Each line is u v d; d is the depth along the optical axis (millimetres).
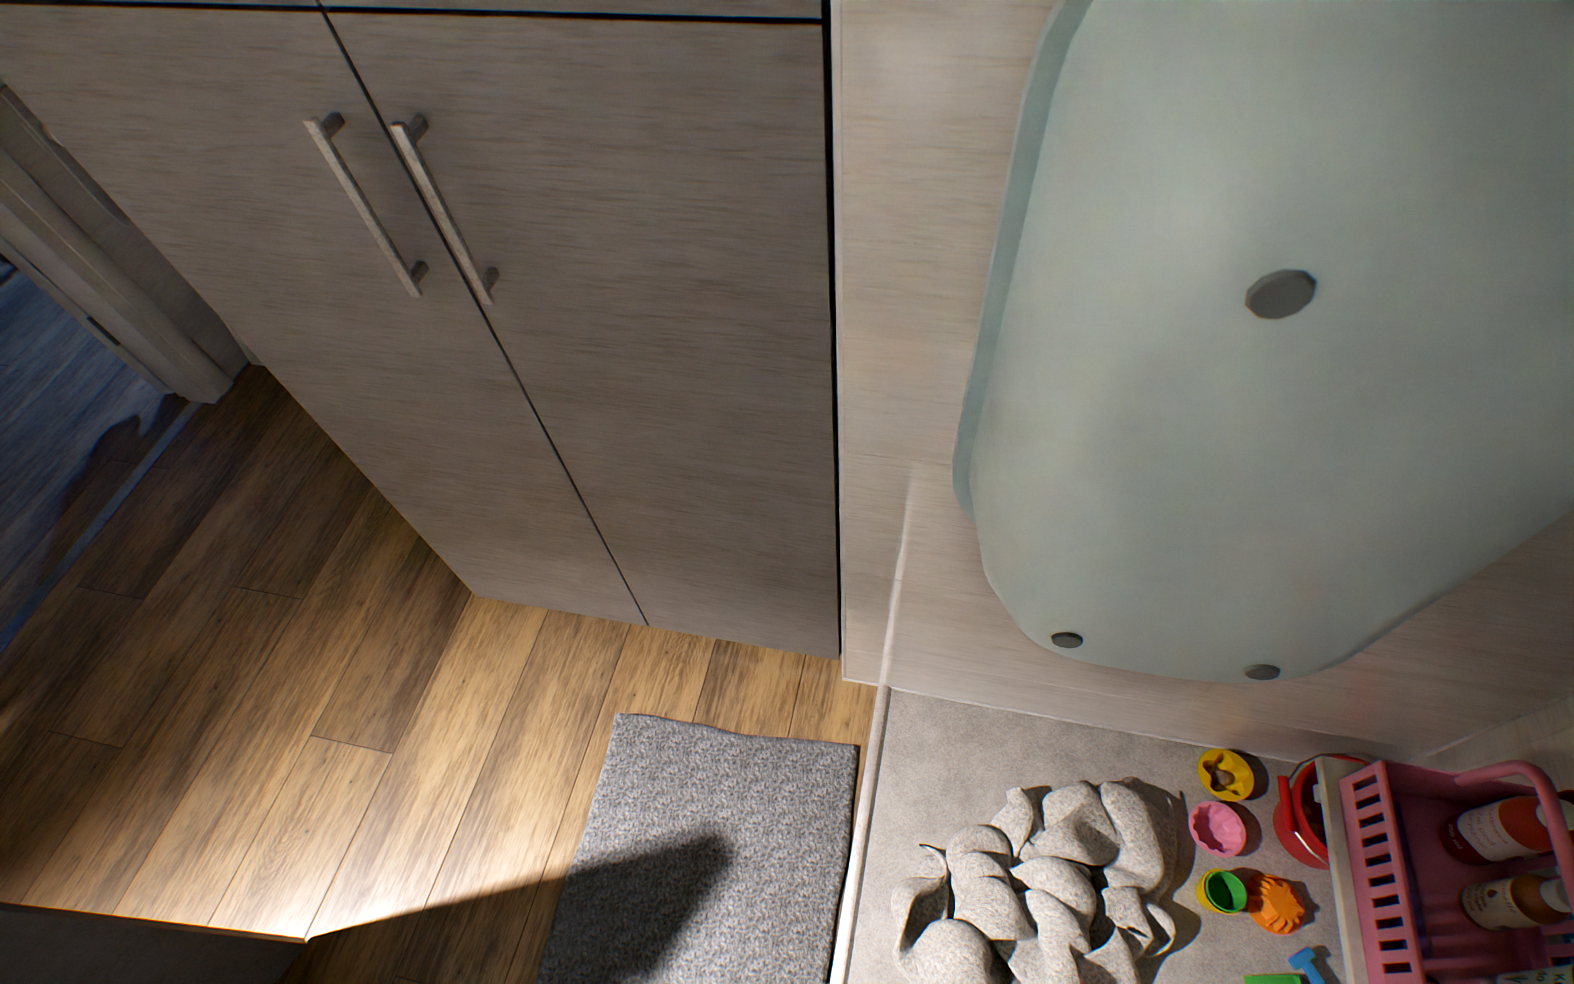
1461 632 956
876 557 1116
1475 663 1008
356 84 638
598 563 1348
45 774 1585
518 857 1426
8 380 2257
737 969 1296
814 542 1119
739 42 541
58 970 964
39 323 2391
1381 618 606
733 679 1583
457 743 1554
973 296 684
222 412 2117
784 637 1449
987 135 559
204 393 2101
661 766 1492
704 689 1576
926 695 1528
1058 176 499
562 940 1341
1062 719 1481
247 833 1488
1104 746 1452
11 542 1925
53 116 741
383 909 1395
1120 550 605
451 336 895
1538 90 316
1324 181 342
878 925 1320
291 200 767
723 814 1434
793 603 1312
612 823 1441
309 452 2012
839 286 706
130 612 1785
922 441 870
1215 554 582
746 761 1484
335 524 1878
